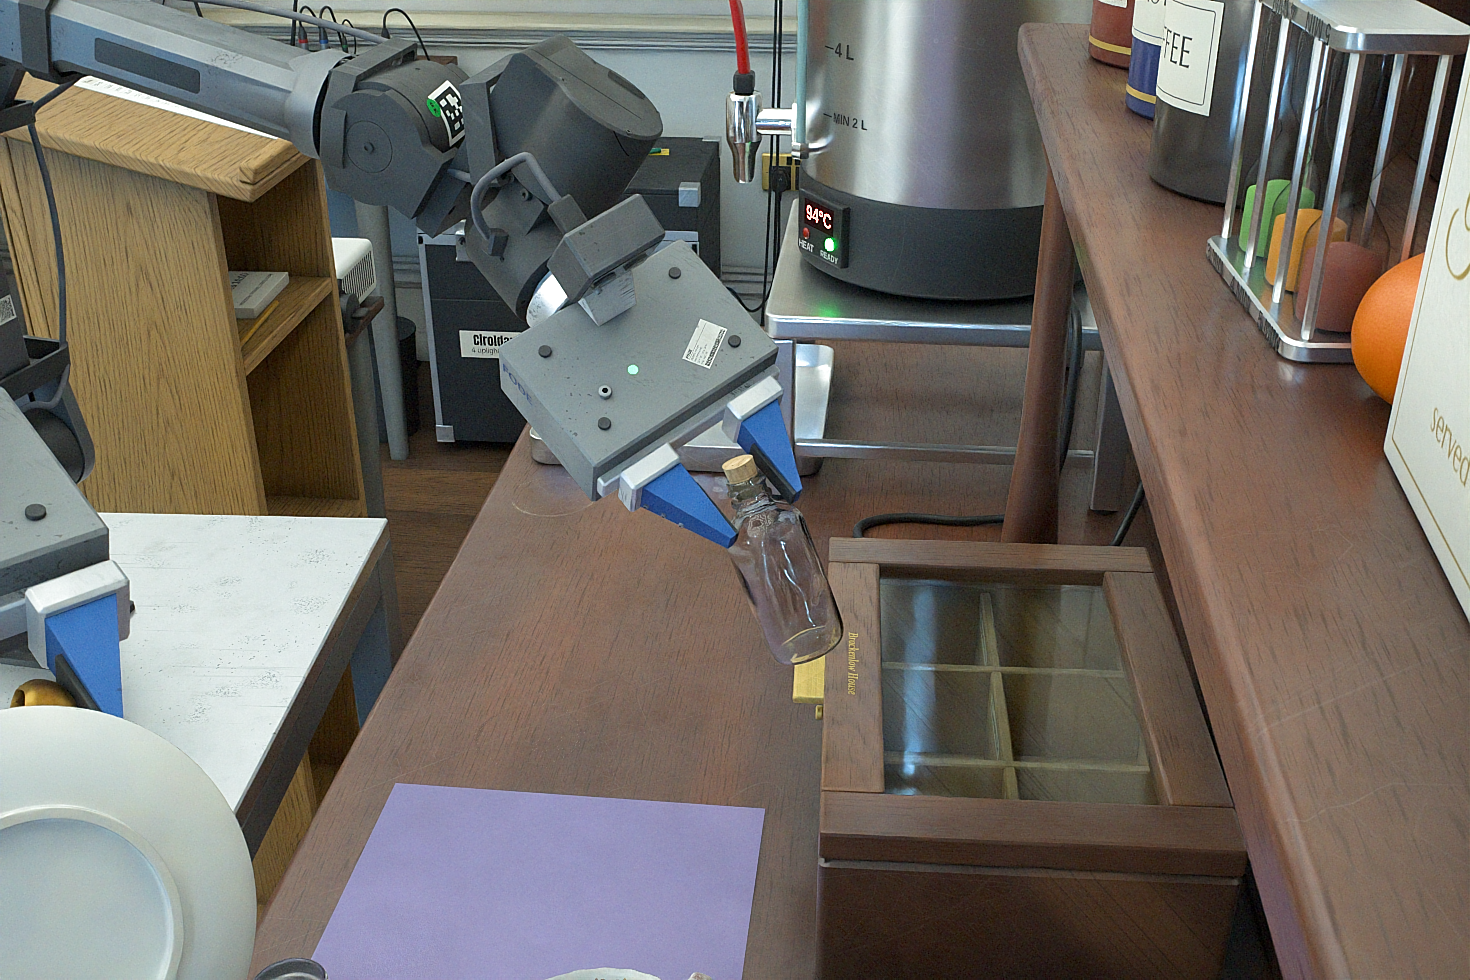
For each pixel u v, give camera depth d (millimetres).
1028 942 691
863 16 1034
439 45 3431
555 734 890
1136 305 441
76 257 1595
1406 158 585
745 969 724
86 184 1556
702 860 791
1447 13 548
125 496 1728
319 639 988
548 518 1127
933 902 684
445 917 754
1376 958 211
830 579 864
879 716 747
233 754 879
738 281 3600
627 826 816
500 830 813
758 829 813
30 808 377
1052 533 934
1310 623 288
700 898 766
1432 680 271
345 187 734
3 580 443
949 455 1125
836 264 1118
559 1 3356
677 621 1000
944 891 681
